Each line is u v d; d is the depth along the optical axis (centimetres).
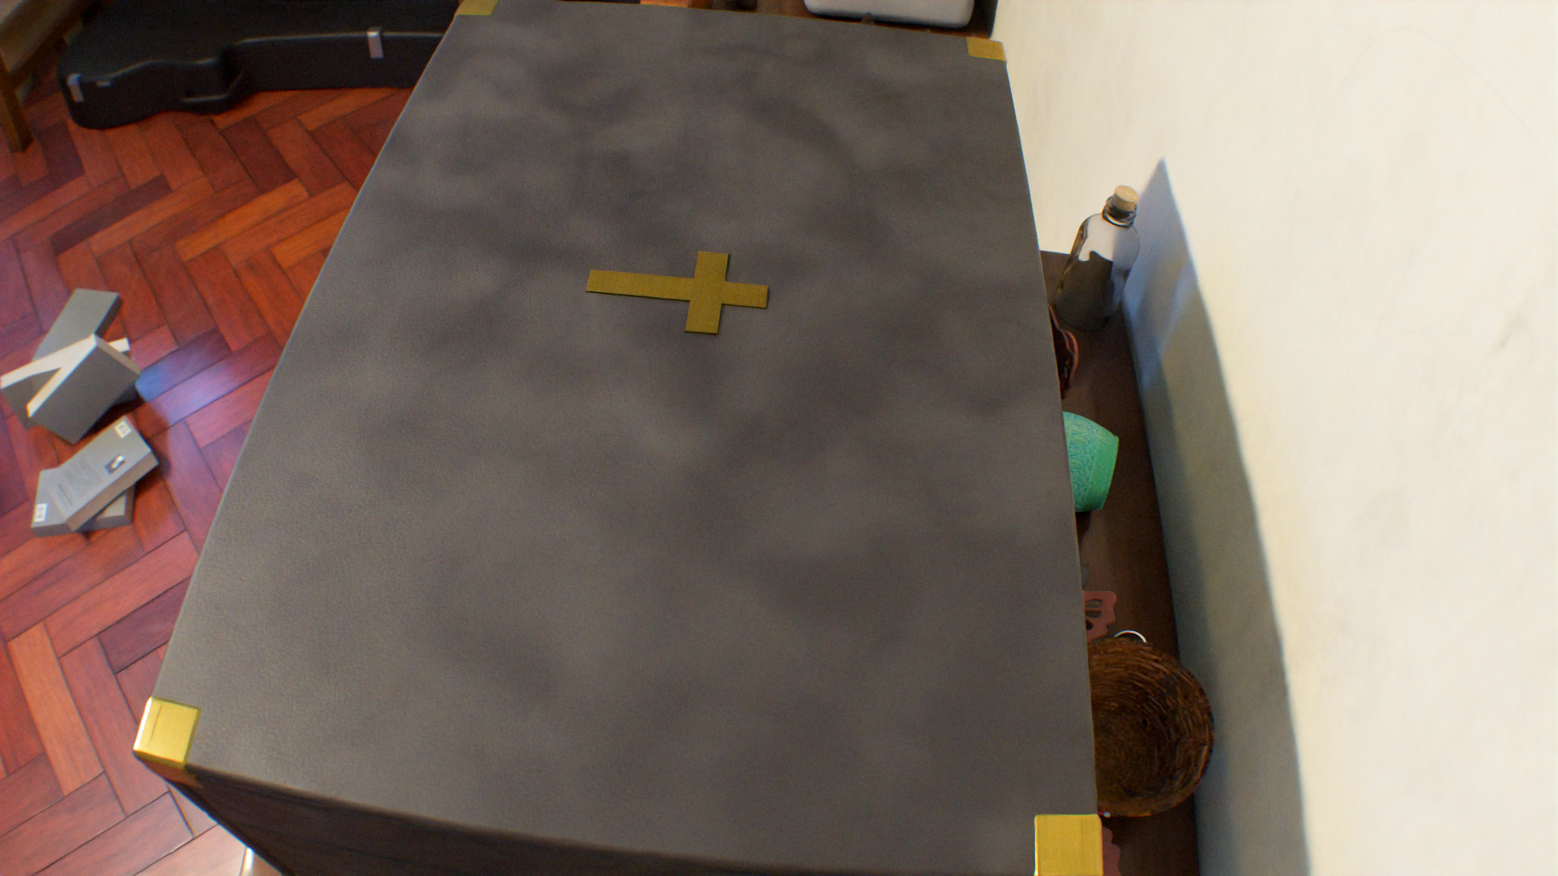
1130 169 69.2
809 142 48.6
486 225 43.7
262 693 30.0
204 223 182.6
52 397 140.0
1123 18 71.5
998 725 31.3
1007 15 113.4
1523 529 26.2
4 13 191.6
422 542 34.0
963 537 35.6
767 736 30.7
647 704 31.1
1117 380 63.5
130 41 197.9
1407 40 34.1
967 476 37.2
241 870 41.3
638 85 50.7
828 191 46.4
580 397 38.3
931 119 50.5
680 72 51.6
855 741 30.8
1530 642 25.0
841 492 36.5
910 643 33.0
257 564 32.9
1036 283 43.7
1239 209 50.9
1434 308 32.6
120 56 194.1
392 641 31.7
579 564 34.0
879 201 46.2
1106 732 48.7
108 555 136.9
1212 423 52.7
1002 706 31.7
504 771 29.3
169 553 138.5
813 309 41.8
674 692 31.4
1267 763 41.0
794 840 28.7
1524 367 27.0
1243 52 50.4
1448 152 31.6
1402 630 32.5
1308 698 38.6
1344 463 38.5
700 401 38.5
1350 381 38.6
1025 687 32.1
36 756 115.4
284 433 36.3
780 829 28.9
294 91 210.1
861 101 51.0
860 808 29.4
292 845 34.0
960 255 44.4
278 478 35.1
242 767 28.3
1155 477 60.3
